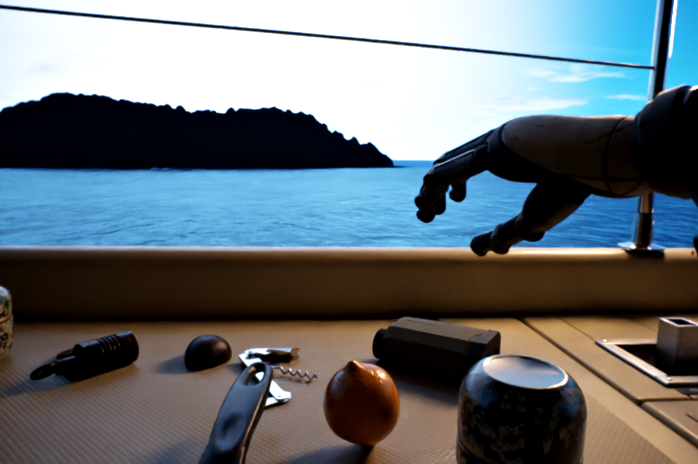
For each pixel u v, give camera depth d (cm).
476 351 49.6
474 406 32.1
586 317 75.4
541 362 35.2
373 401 35.7
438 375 52.5
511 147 32.6
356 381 36.4
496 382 31.9
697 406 47.5
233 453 31.3
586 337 66.4
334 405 36.3
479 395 32.0
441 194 42.4
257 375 50.5
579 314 76.9
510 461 30.5
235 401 36.1
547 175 31.4
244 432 33.0
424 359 52.2
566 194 31.0
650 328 70.9
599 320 74.0
